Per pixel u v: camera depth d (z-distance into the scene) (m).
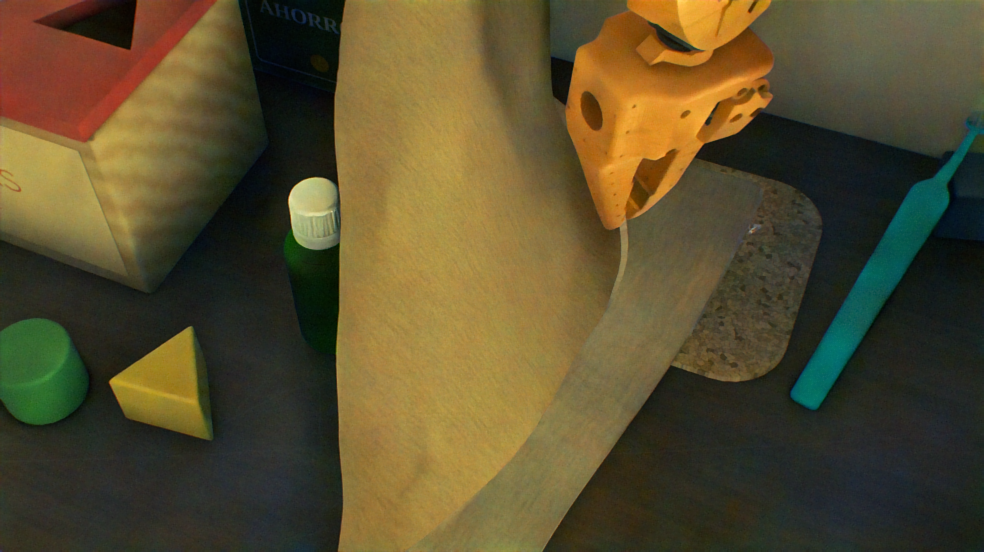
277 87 0.600
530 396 0.415
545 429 0.451
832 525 0.429
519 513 0.430
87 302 0.508
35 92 0.435
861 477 0.442
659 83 0.381
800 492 0.439
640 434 0.457
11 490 0.447
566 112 0.414
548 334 0.449
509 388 0.406
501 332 0.417
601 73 0.383
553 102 0.515
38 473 0.452
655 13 0.355
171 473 0.450
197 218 0.526
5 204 0.502
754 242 0.518
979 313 0.493
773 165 0.554
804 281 0.502
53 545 0.431
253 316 0.501
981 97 0.535
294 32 0.571
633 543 0.426
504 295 0.430
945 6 0.509
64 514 0.440
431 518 0.365
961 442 0.451
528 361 0.424
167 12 0.465
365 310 0.395
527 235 0.465
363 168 0.413
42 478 0.450
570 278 0.482
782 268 0.507
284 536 0.431
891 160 0.554
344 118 0.426
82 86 0.436
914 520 0.430
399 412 0.380
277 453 0.455
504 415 0.398
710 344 0.481
